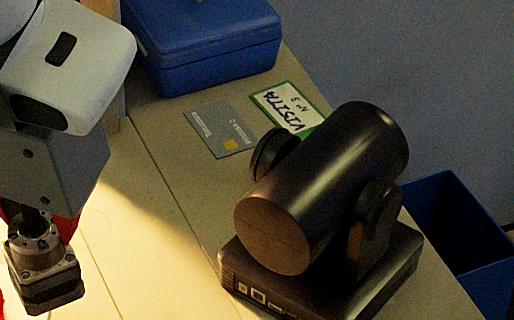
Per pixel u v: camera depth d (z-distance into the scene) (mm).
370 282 1278
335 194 1202
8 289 1245
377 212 1203
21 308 1228
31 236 881
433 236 2391
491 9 2173
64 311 1301
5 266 1266
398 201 1231
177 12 1529
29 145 758
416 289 1333
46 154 758
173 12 1529
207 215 1402
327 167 1211
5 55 691
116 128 1489
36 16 712
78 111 702
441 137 2325
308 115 1520
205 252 1363
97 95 709
